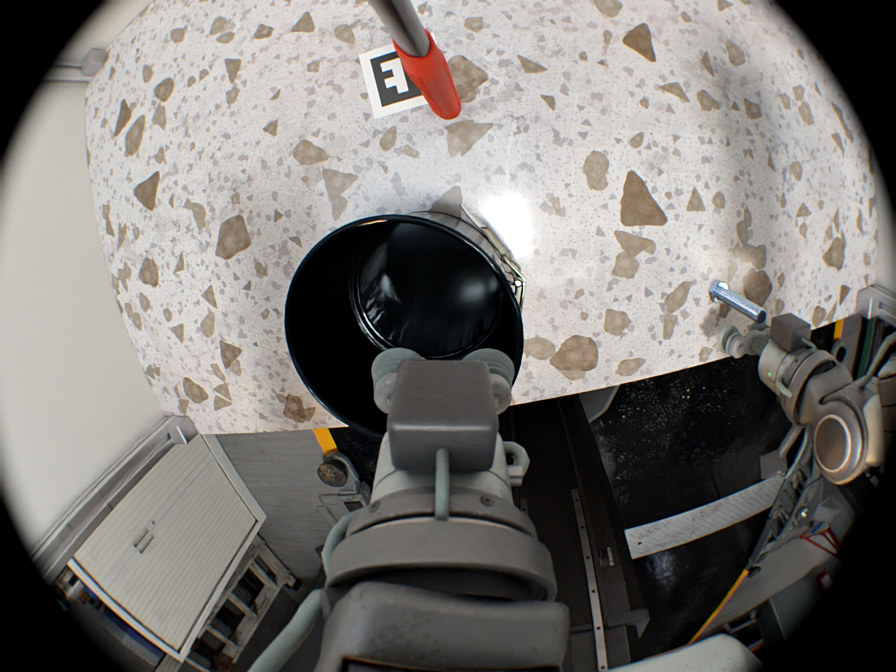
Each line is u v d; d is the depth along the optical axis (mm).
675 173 292
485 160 319
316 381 277
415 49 143
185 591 1001
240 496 1589
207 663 1139
